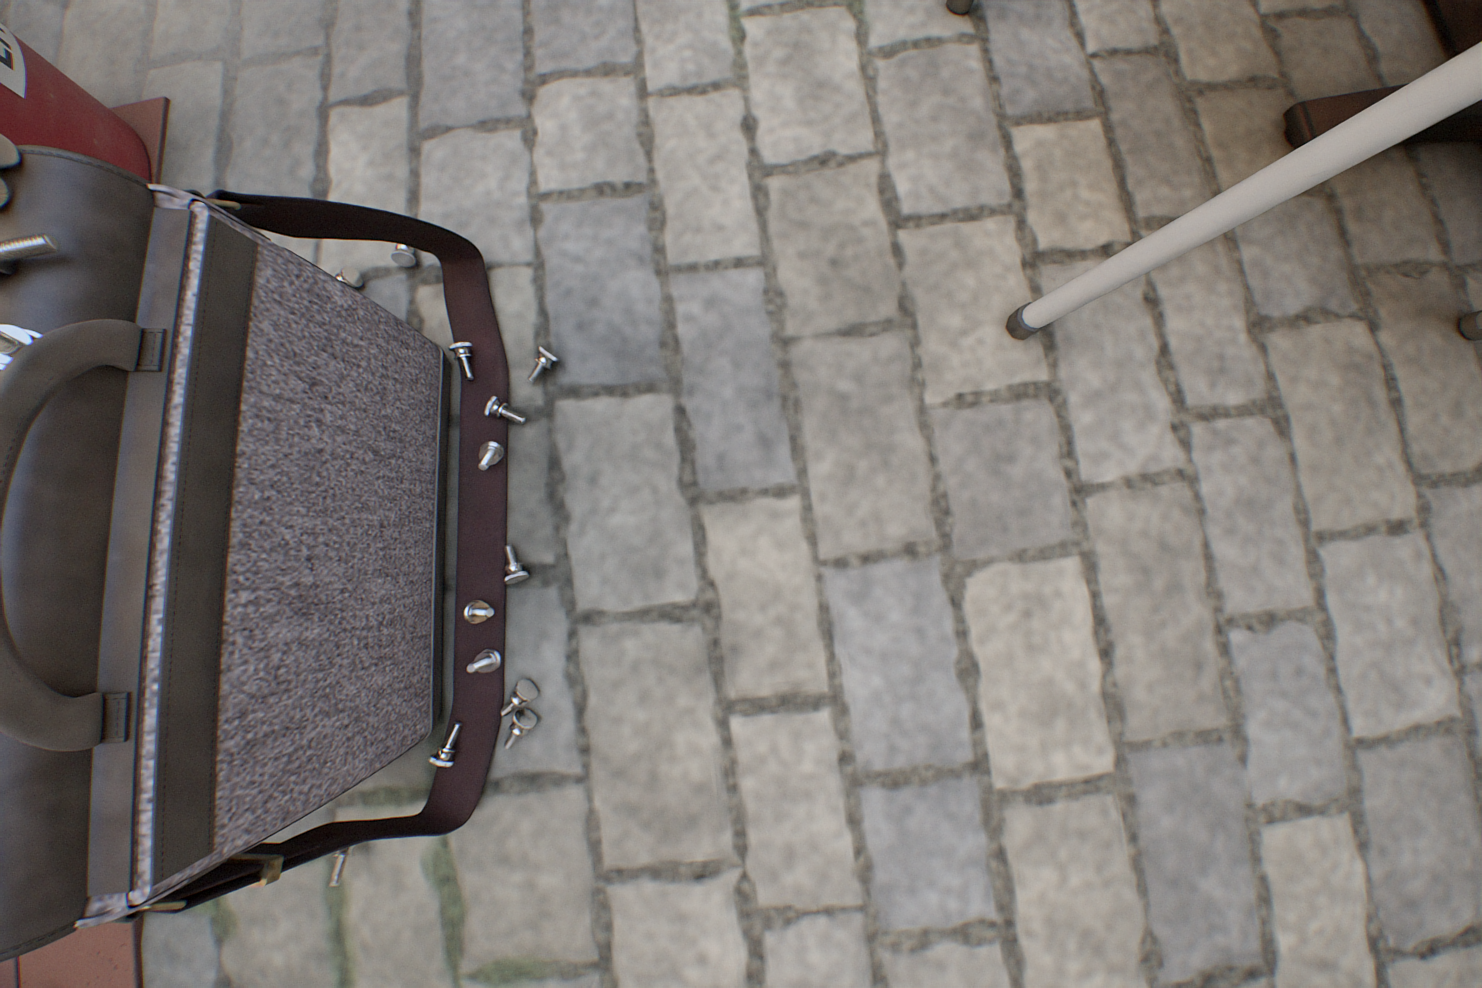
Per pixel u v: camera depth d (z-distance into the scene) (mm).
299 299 281
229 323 240
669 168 463
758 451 426
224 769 227
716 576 414
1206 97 465
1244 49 467
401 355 367
